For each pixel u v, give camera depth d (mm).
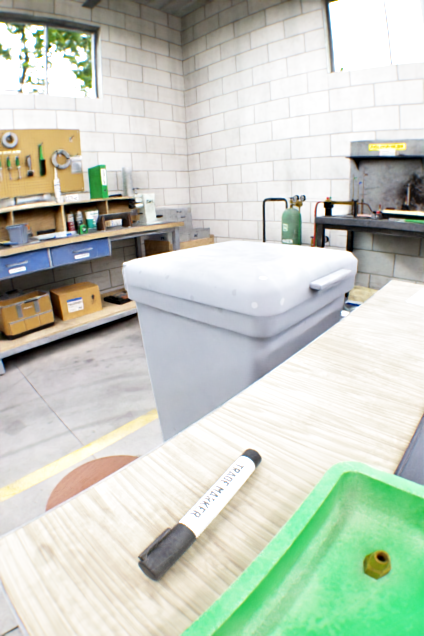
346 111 2295
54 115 2469
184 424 911
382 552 158
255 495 237
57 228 2717
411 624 120
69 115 2565
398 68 1880
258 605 145
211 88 3118
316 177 2684
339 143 2436
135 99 2988
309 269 664
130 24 2663
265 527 207
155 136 3282
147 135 3211
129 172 2985
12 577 162
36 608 144
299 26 2247
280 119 2727
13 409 1652
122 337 2589
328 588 154
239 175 3250
